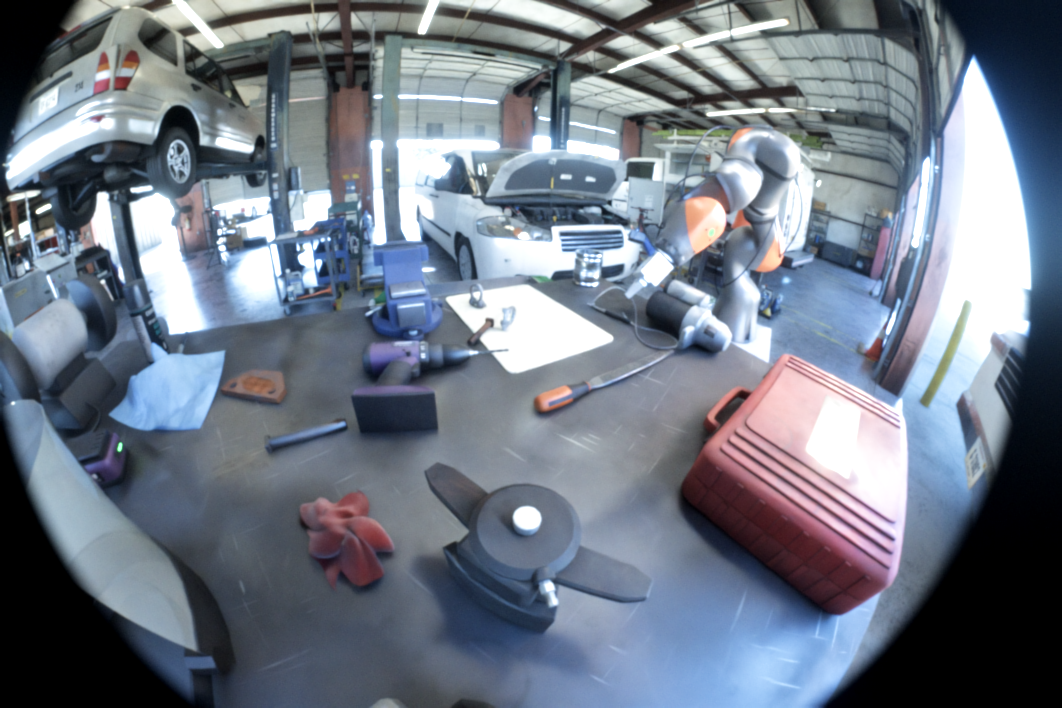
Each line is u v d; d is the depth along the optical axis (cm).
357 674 10.1
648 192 577.8
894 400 123.2
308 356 53.5
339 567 18.7
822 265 632.9
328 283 361.5
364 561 19.3
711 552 20.6
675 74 643.5
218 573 13.7
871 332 240.0
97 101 57.9
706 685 7.9
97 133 68.0
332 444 34.7
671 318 64.9
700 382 49.2
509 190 288.5
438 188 323.7
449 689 10.5
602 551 23.3
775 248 83.1
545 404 42.4
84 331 23.3
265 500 24.1
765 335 103.0
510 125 844.2
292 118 587.6
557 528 16.1
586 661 12.8
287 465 29.7
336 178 698.9
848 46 164.2
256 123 355.2
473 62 571.9
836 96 303.5
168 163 155.3
